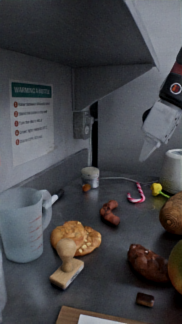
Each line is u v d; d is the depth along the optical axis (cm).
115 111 89.8
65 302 29.3
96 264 37.3
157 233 45.9
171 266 27.4
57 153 72.8
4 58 46.4
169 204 43.8
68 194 68.1
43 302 29.3
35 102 58.9
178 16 71.8
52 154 69.8
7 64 47.5
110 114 91.0
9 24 30.6
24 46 44.5
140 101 84.7
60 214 55.8
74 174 80.9
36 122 60.1
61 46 45.9
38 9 25.8
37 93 59.3
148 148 49.0
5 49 46.3
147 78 81.7
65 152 78.2
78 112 79.9
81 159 86.0
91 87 76.3
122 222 51.2
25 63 53.4
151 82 81.4
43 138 64.1
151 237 44.6
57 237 41.6
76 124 81.2
